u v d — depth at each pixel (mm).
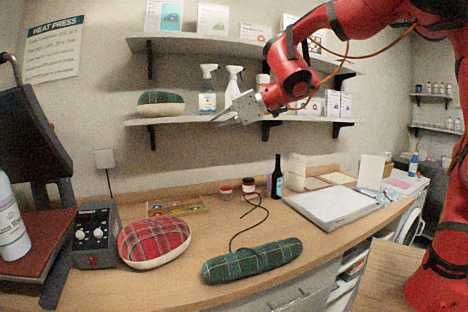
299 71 444
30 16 377
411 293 286
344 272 949
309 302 656
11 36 328
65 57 560
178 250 496
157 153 871
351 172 1407
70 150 679
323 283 654
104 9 581
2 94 188
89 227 441
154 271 459
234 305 475
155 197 891
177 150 910
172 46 695
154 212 777
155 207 822
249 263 445
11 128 257
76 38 559
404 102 1779
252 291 444
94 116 703
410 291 293
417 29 266
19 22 345
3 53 175
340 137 1373
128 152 810
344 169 1479
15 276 182
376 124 1568
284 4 944
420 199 1150
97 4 555
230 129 1001
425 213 1801
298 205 835
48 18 445
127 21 653
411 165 1243
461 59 180
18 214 258
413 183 1115
